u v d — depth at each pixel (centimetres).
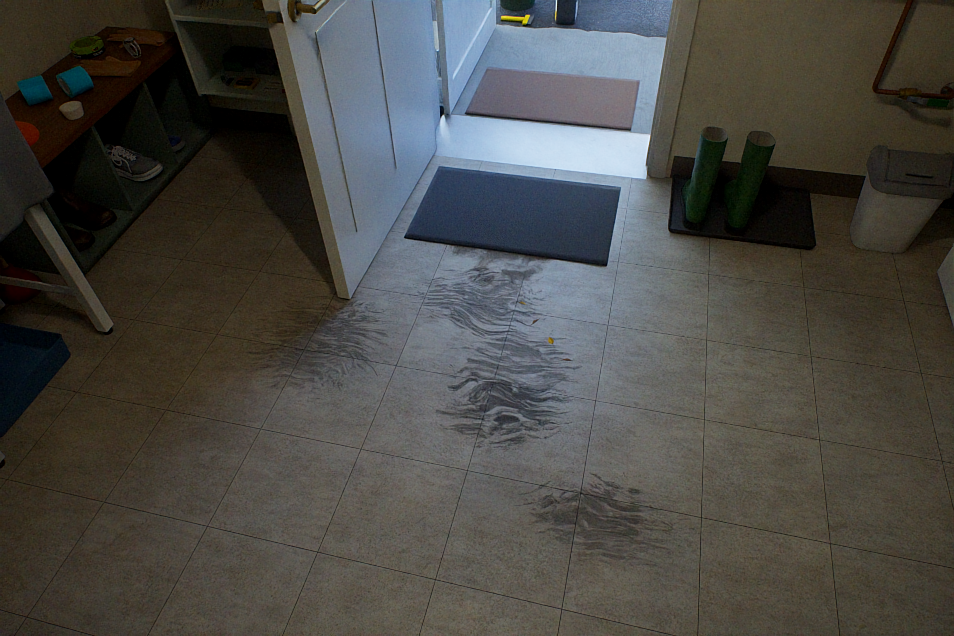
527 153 285.8
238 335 222.2
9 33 237.7
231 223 262.0
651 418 194.9
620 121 301.0
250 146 298.3
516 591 162.8
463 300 229.6
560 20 368.4
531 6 385.7
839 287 227.9
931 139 237.4
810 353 209.2
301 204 268.7
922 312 219.1
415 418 197.6
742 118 248.3
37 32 248.3
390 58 225.2
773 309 222.1
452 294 231.8
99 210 250.2
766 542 168.9
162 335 223.3
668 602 159.8
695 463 184.6
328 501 180.5
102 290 238.9
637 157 281.2
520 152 286.5
